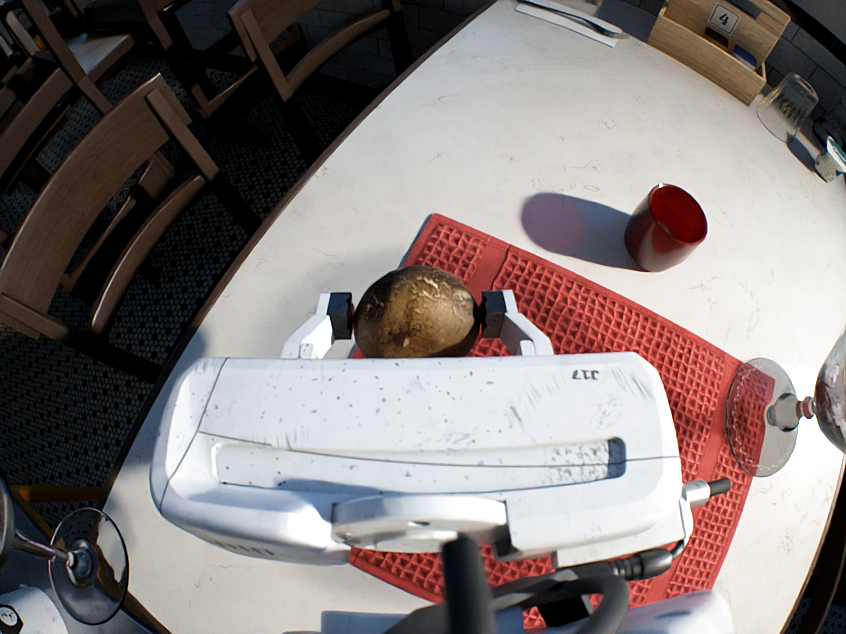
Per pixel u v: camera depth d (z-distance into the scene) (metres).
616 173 0.373
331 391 0.138
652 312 0.321
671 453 0.120
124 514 0.267
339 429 0.128
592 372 0.144
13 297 0.318
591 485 0.114
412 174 0.372
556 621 0.104
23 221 0.312
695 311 0.324
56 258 0.380
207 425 0.125
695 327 0.319
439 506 0.099
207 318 0.328
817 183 0.387
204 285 1.156
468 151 0.381
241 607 0.246
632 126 0.398
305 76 0.645
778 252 0.345
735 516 0.257
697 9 0.391
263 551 0.108
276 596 0.252
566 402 0.136
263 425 0.127
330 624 0.084
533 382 0.141
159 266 1.185
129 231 0.726
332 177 0.373
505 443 0.125
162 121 0.429
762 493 0.264
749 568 0.240
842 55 0.323
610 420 0.130
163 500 0.098
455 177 0.370
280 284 0.337
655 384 0.140
